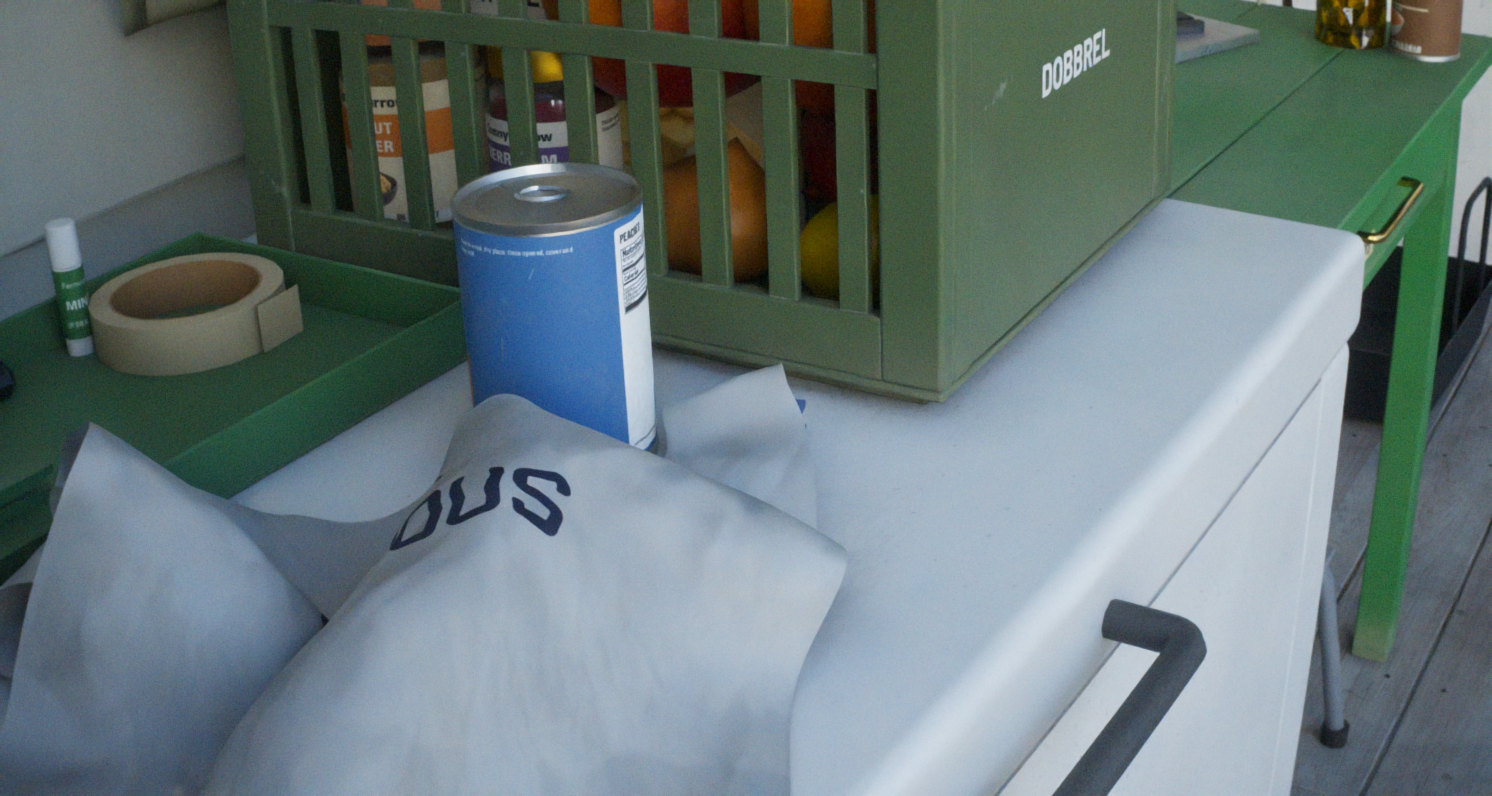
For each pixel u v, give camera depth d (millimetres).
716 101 749
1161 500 699
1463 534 2272
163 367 817
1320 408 935
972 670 585
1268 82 1592
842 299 753
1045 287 829
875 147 821
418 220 867
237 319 824
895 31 688
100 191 1037
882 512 683
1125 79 879
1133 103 896
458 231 685
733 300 781
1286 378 833
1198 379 778
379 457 742
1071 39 804
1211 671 844
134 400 794
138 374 820
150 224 1087
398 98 844
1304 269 891
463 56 812
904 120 702
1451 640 2046
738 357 790
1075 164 836
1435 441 2520
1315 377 886
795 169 744
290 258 887
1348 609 2128
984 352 777
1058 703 641
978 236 749
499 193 707
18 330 831
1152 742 781
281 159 900
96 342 837
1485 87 2820
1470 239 2934
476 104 823
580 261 672
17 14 965
